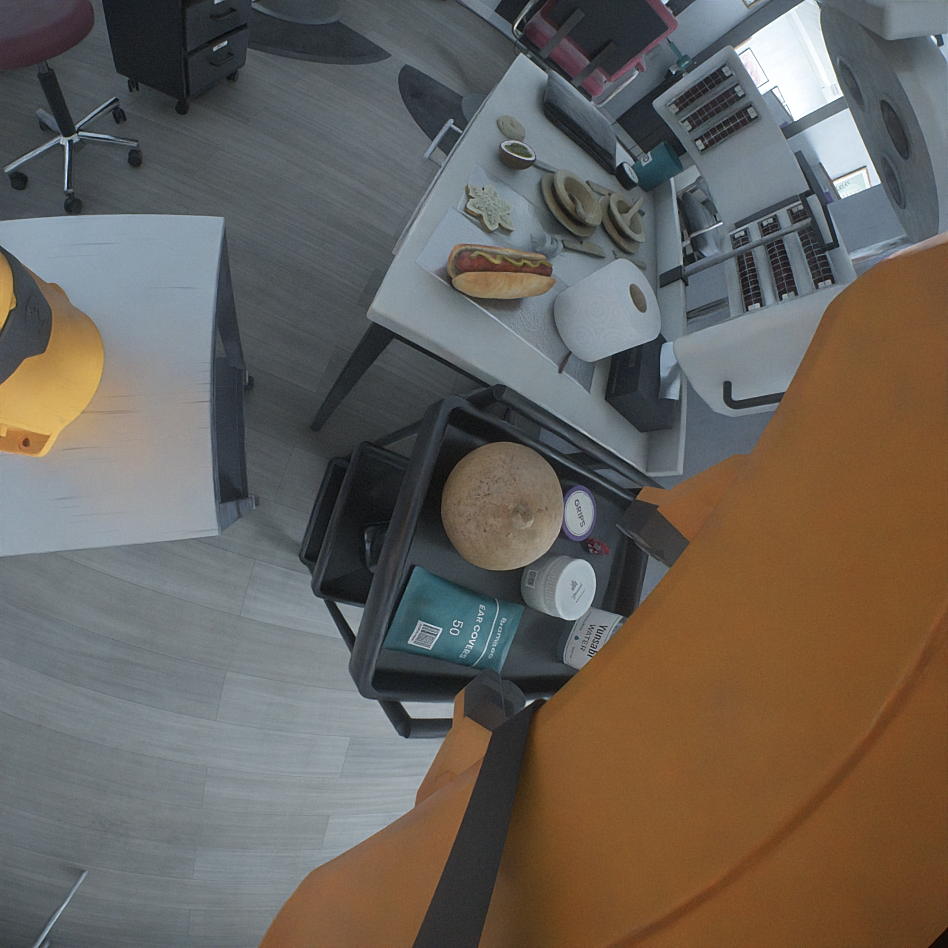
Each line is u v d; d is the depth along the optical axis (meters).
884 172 0.253
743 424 0.753
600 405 0.495
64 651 0.590
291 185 1.016
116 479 0.264
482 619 0.333
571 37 0.919
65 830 0.450
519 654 0.378
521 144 0.432
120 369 0.270
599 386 0.498
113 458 0.264
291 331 1.012
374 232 1.178
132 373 0.276
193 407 0.310
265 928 0.669
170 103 0.760
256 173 0.949
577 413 0.465
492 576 0.367
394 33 1.293
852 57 0.161
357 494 0.614
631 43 0.855
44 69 0.315
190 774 0.708
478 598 0.340
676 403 0.534
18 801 0.395
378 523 0.588
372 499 0.628
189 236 0.306
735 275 0.541
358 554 0.605
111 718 0.625
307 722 0.922
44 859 0.374
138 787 0.616
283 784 0.845
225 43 0.659
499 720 0.083
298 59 1.015
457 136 1.427
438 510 0.341
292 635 0.941
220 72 0.748
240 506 0.542
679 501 0.073
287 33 0.972
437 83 1.400
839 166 1.717
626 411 0.505
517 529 0.272
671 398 0.462
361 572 0.605
